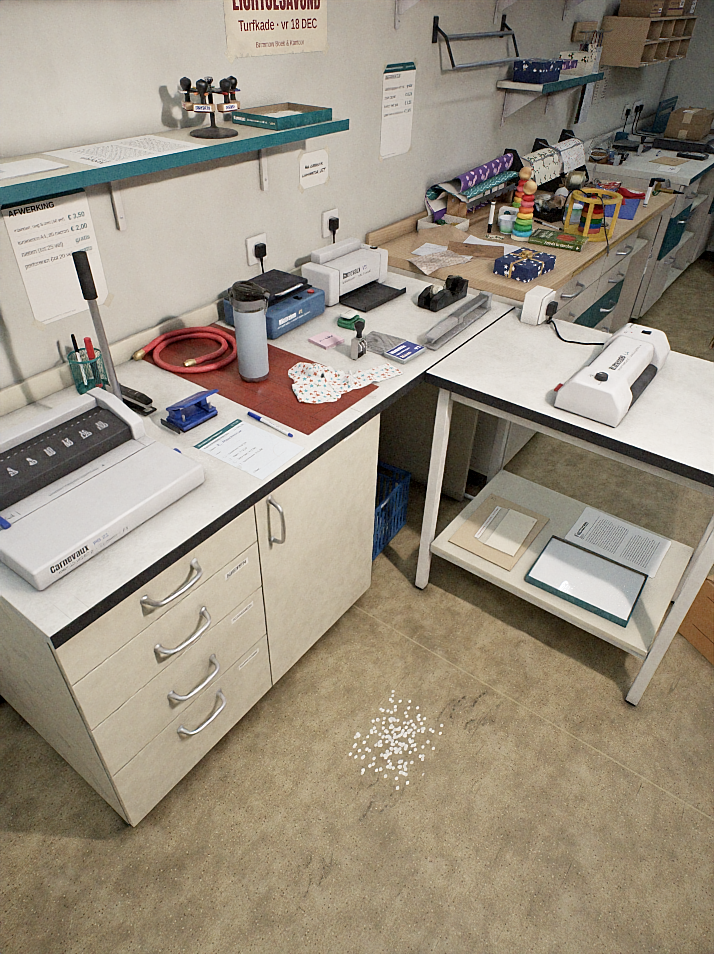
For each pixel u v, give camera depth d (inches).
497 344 74.15
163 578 49.19
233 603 58.83
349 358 70.64
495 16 101.68
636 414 62.36
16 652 51.84
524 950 56.06
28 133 52.83
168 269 69.67
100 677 47.74
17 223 54.88
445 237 101.40
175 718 58.61
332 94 79.47
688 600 63.53
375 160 91.59
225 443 57.04
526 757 70.21
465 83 102.64
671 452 57.29
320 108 69.72
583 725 73.41
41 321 60.11
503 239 102.98
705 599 79.01
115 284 65.06
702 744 71.82
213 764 68.91
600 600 74.93
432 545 83.21
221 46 64.23
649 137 175.09
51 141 54.55
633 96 170.49
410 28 86.53
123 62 56.89
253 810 65.14
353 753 70.20
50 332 61.34
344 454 64.88
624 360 63.99
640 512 103.79
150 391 64.11
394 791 66.96
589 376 60.84
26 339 59.66
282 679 77.52
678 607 64.66
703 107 185.43
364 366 69.21
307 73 74.82
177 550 46.60
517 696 76.27
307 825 64.08
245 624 62.11
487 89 108.83
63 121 54.71
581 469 112.89
